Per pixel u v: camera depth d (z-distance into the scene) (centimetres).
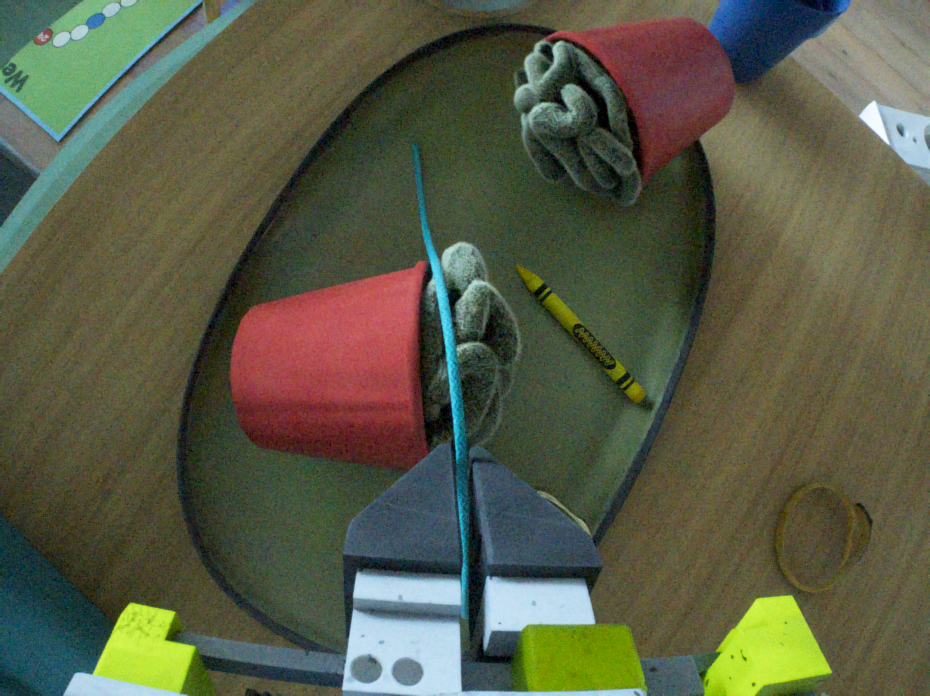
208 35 36.1
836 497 28.0
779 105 32.3
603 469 26.0
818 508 27.7
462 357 17.9
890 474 28.6
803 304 29.8
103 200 26.7
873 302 30.5
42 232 26.0
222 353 24.8
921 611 27.3
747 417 28.2
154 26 109.2
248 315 20.5
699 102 22.3
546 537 12.3
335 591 23.9
